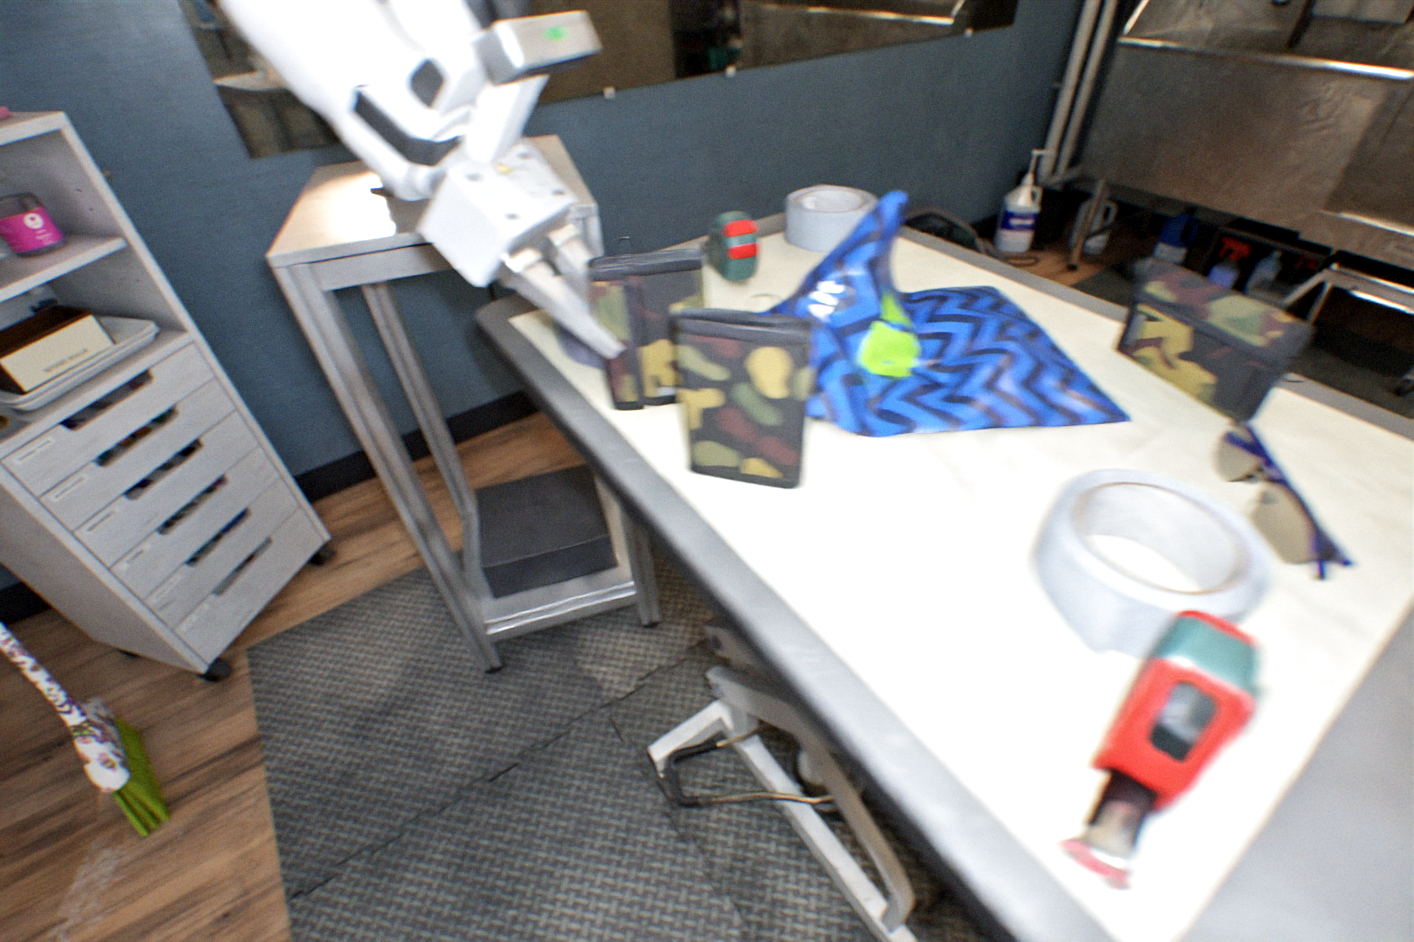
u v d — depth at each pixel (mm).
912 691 329
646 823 1092
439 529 1070
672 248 791
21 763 1216
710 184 1975
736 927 971
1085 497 367
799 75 1947
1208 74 2012
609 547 1297
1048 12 2428
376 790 1151
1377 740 298
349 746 1217
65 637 1447
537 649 1368
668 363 505
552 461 1863
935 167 2533
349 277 756
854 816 822
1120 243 2890
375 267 758
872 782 307
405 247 757
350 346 817
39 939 988
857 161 2276
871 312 535
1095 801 269
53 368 1018
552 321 656
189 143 1227
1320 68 1782
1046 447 472
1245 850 266
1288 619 350
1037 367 524
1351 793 281
